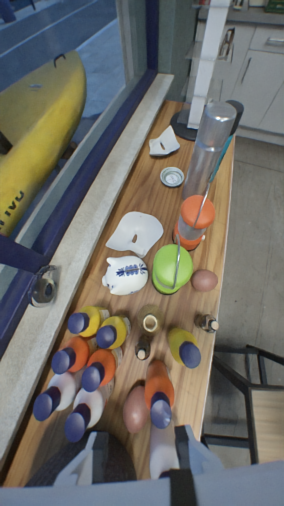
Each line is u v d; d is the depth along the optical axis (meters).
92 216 0.458
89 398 0.248
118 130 0.583
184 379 0.342
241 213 1.378
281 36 1.054
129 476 0.235
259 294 1.100
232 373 0.487
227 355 0.965
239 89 1.405
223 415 0.845
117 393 0.338
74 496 0.066
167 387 0.253
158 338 0.379
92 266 0.461
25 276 0.365
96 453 0.097
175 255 0.293
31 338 0.336
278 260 1.191
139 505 0.062
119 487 0.069
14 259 0.303
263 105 1.439
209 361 0.354
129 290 0.356
